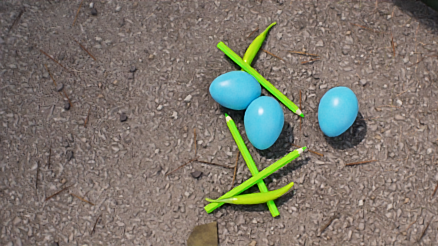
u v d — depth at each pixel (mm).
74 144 892
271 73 955
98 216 855
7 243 832
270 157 903
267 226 864
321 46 978
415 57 982
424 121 940
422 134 931
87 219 852
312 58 969
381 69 970
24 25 963
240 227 861
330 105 878
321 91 948
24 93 918
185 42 967
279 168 897
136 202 866
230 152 899
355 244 861
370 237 866
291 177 893
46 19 969
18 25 962
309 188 889
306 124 926
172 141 904
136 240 846
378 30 997
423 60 981
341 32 991
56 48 950
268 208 874
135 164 887
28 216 848
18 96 916
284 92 944
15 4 976
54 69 936
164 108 922
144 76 940
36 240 836
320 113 892
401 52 984
